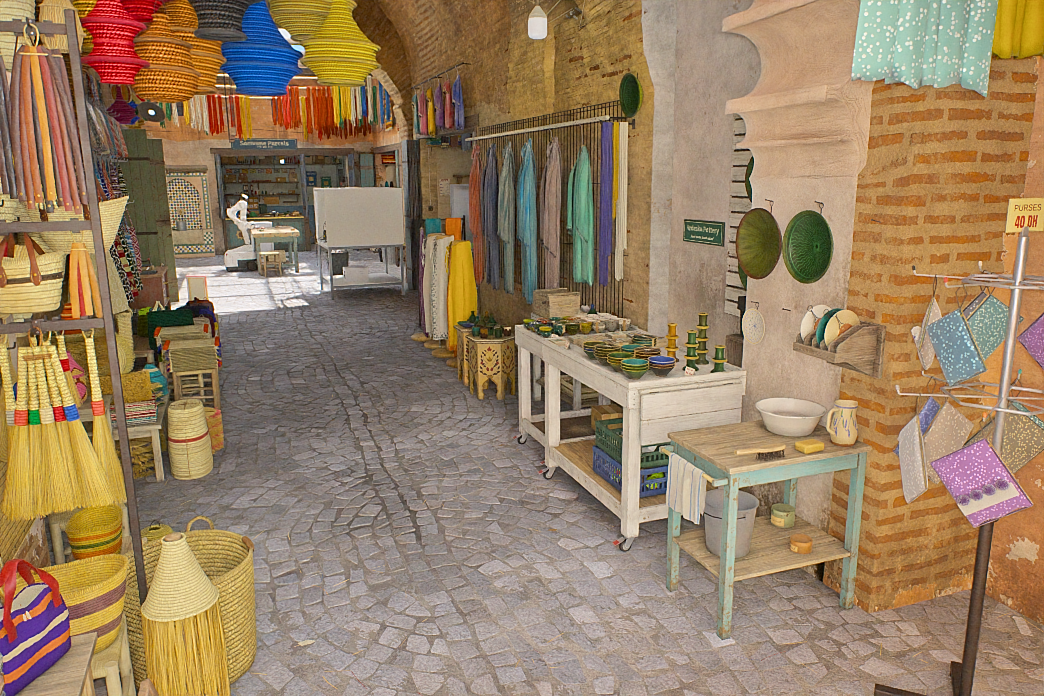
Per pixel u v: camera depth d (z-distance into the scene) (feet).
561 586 11.390
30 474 7.466
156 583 7.659
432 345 27.086
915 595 10.837
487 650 9.878
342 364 25.066
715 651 9.814
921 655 9.678
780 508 11.352
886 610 10.683
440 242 25.015
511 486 15.100
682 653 9.781
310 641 10.087
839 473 10.912
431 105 34.568
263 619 10.621
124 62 8.457
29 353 7.277
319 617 10.679
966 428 8.537
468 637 10.150
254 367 24.749
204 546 10.011
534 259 23.186
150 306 27.290
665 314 18.441
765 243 11.893
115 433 15.055
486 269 27.281
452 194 37.598
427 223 29.346
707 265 16.730
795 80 10.902
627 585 11.409
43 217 10.223
